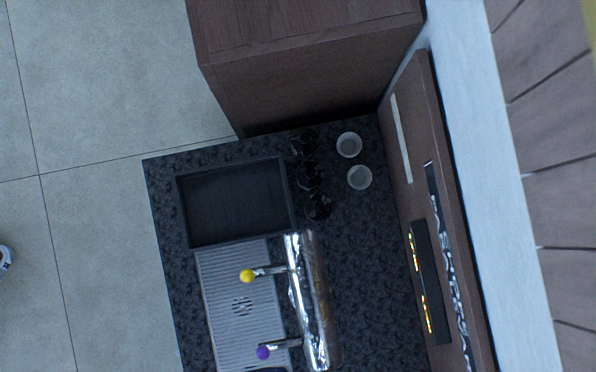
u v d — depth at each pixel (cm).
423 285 263.2
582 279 133.1
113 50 425.2
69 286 420.7
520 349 194.4
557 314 150.5
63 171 422.9
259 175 329.6
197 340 328.2
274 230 328.8
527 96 141.8
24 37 425.5
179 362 419.2
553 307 152.1
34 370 419.2
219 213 329.0
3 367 419.2
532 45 133.9
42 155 423.2
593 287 128.7
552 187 138.5
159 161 330.8
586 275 130.8
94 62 425.0
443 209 231.1
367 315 328.5
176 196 320.3
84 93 424.4
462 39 188.8
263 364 330.3
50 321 420.1
